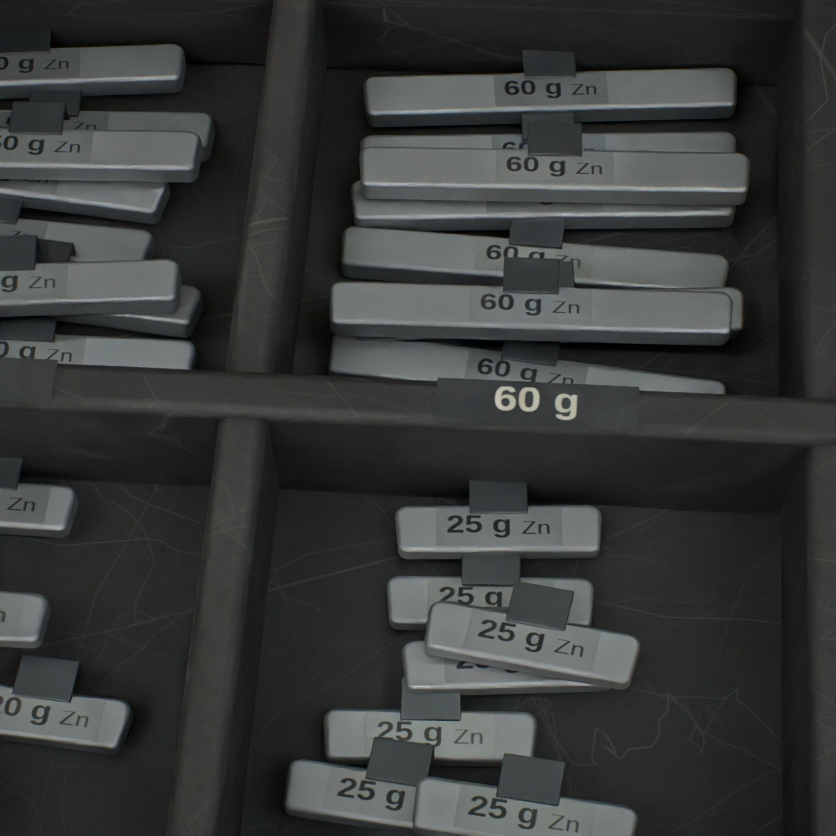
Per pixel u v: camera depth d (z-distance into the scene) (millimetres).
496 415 451
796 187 490
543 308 488
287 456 471
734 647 471
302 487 486
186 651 472
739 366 504
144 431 463
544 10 517
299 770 447
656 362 505
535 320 486
